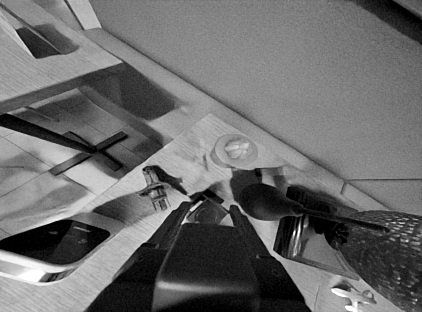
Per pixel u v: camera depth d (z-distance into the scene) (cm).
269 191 16.8
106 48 60.6
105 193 17.8
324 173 64.1
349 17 25.7
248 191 18.1
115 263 15.6
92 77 24.8
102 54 25.8
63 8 121.5
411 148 39.0
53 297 13.6
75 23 118.5
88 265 15.0
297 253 17.8
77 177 77.9
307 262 18.1
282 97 46.6
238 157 17.5
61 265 8.1
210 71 53.3
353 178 62.0
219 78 53.9
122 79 56.6
